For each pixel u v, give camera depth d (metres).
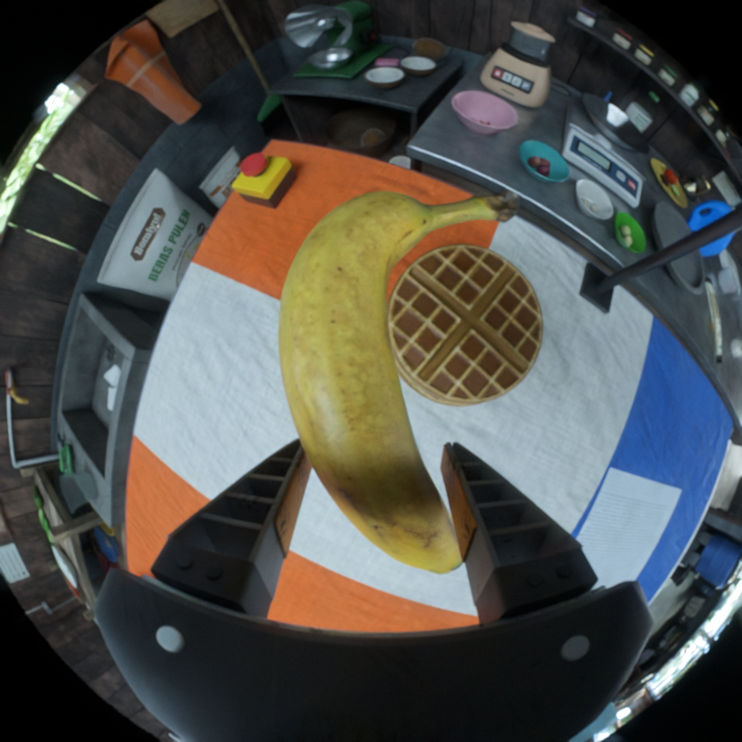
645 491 0.353
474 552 0.068
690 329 0.429
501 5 0.204
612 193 0.450
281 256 0.401
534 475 0.372
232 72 0.613
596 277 0.358
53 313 0.524
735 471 1.022
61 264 0.484
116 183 0.552
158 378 0.413
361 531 0.098
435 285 0.315
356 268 0.090
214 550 0.069
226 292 0.406
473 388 0.310
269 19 0.420
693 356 0.482
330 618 0.387
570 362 0.372
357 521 0.094
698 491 0.334
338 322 0.086
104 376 0.811
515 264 0.379
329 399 0.085
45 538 0.446
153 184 0.654
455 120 0.477
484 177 0.476
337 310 0.086
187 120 0.648
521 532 0.065
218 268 0.408
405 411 0.094
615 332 0.366
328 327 0.086
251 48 0.552
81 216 0.477
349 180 0.397
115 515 0.641
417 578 0.380
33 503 0.422
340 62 0.541
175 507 0.408
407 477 0.090
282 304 0.097
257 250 0.404
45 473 0.512
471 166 0.473
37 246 0.324
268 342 0.399
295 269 0.093
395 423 0.091
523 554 0.069
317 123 0.961
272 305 0.400
